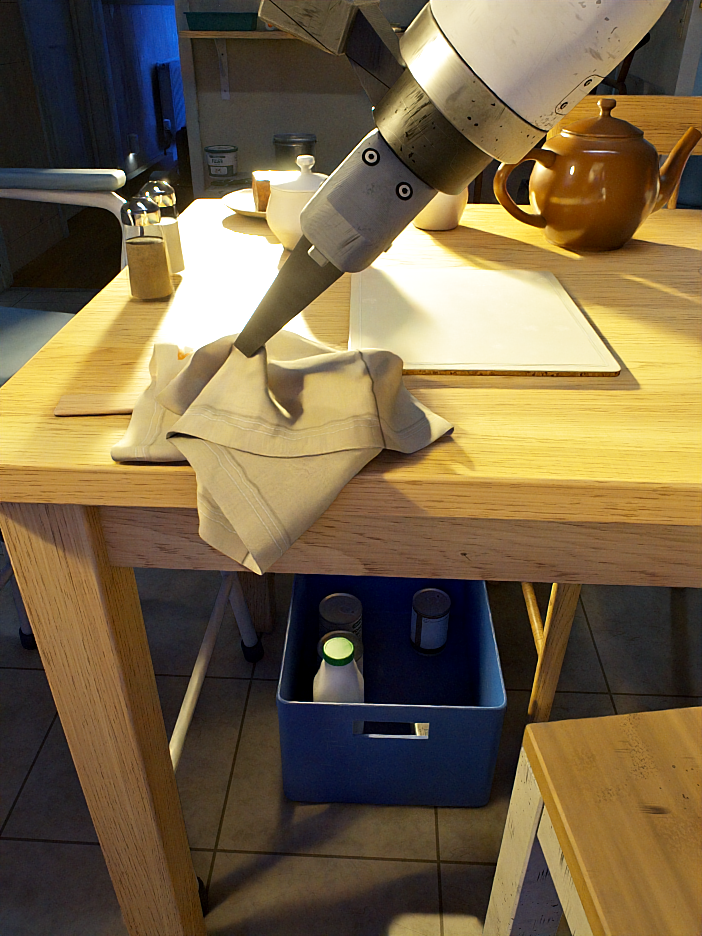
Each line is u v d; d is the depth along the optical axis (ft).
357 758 3.266
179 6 7.728
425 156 1.087
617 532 1.579
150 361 1.708
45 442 1.466
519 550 1.617
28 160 10.666
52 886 3.134
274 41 7.915
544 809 1.126
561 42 0.933
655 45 6.277
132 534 1.644
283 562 1.667
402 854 3.272
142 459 1.384
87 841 3.307
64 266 10.624
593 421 1.560
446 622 4.141
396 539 1.617
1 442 1.465
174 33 17.582
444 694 3.994
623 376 1.753
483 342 1.878
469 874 3.197
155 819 2.126
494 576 1.660
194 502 1.427
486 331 1.942
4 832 3.338
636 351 1.883
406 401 1.615
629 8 0.902
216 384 1.466
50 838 3.317
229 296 2.213
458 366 1.752
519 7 0.922
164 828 2.212
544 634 3.152
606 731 1.165
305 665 4.162
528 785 1.181
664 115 3.383
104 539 1.655
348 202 1.070
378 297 2.163
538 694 3.299
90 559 1.603
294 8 1.052
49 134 11.172
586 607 4.641
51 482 1.417
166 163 16.682
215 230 2.866
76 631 1.724
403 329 1.949
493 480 1.370
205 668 3.301
